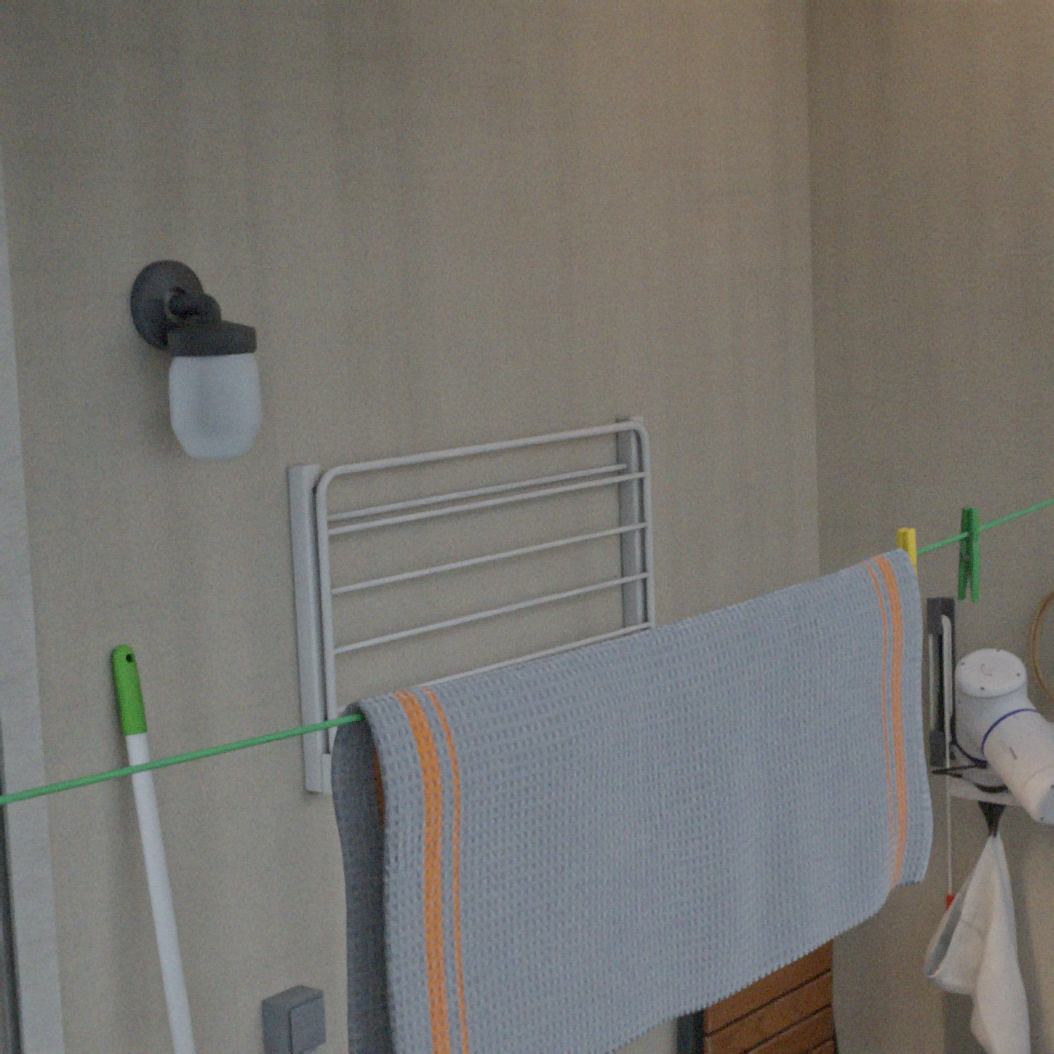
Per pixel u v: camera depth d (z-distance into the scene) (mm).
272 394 2643
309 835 2729
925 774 1613
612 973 1318
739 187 3409
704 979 1402
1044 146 3312
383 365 2794
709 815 1394
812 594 1493
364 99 2744
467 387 2924
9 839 2325
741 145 3408
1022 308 3366
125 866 2497
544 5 3013
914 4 3414
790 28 3502
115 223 2441
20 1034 2355
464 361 2917
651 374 3250
